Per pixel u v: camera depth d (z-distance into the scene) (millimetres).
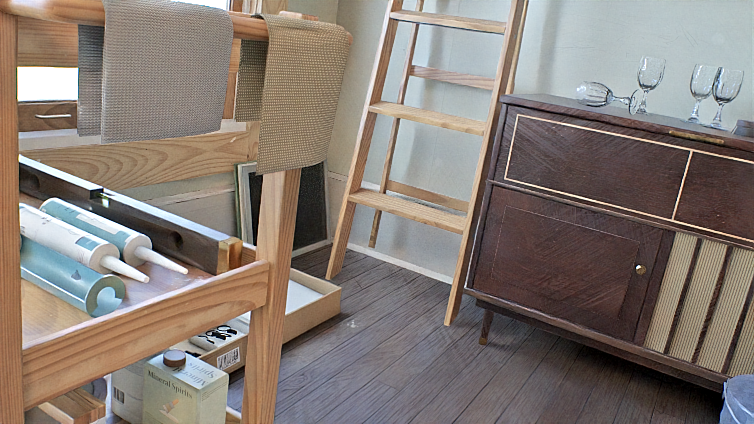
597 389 1736
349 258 2460
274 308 914
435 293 2242
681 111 1883
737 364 1501
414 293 2215
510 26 1859
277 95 657
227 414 1020
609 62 1968
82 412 702
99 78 508
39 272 823
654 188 1530
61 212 953
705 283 1510
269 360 939
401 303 2115
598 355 1944
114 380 1009
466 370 1738
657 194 1528
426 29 2275
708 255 1497
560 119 1622
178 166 1926
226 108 2133
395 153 2427
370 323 1936
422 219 2026
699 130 1486
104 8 463
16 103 507
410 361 1743
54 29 528
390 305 2087
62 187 1072
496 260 1777
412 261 2443
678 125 1542
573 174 1628
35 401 607
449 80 2181
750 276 1456
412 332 1917
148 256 876
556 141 1637
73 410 702
